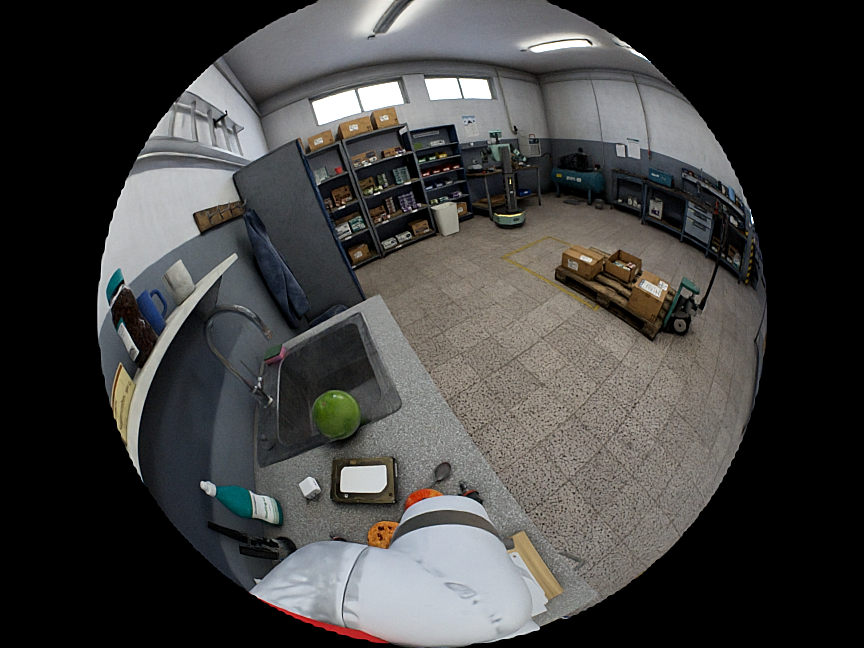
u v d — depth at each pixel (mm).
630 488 634
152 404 166
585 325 1611
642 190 2526
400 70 2197
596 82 1845
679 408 787
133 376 127
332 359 853
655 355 1162
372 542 259
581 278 1847
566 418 1131
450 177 3717
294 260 1418
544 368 1447
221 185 749
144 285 219
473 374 1573
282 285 1110
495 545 73
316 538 266
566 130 3462
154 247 262
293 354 767
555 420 1147
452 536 79
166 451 144
